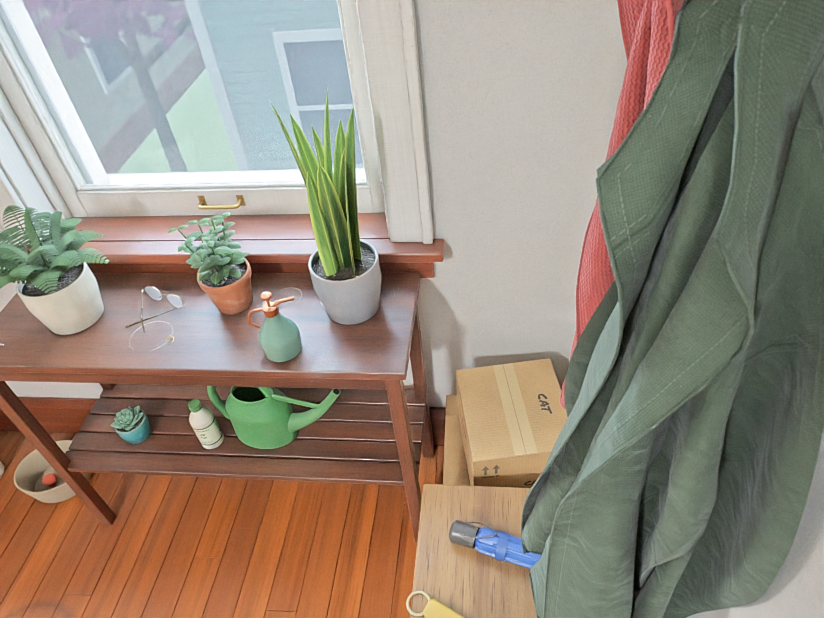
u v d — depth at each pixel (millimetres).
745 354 405
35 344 1387
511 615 1128
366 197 1490
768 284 366
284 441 1628
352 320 1329
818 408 386
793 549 481
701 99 353
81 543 1816
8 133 1419
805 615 462
